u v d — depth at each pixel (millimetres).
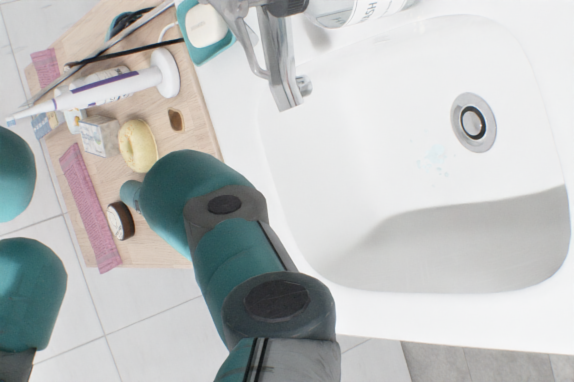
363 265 987
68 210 1869
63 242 1906
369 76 993
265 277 169
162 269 2029
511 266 802
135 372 1968
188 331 2049
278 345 150
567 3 585
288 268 175
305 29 856
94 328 1926
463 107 895
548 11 601
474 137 895
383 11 678
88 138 1502
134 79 1198
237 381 143
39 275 216
